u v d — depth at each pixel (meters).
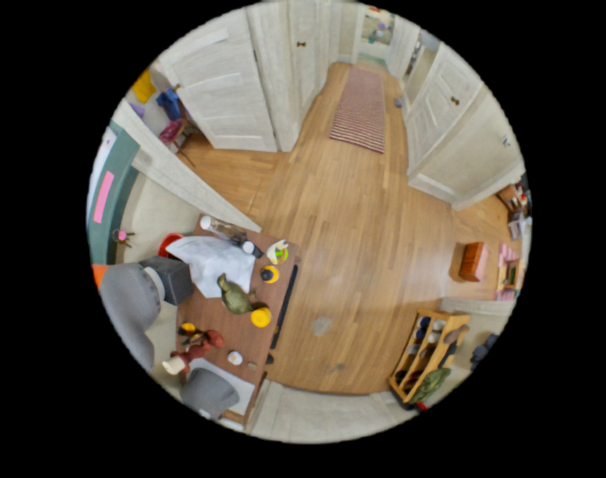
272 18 0.318
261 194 1.429
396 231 1.334
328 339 1.113
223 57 0.539
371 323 1.139
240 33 0.377
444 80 0.674
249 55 0.552
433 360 0.620
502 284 1.026
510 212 1.375
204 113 1.045
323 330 1.135
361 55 2.355
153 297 0.139
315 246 1.312
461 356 0.517
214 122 1.157
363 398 0.842
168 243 0.385
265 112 1.032
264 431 0.295
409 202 1.403
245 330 0.445
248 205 1.404
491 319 0.430
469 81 0.349
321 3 0.428
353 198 1.413
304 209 1.390
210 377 0.336
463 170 0.926
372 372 0.995
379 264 1.266
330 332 1.130
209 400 0.216
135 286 0.113
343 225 1.353
